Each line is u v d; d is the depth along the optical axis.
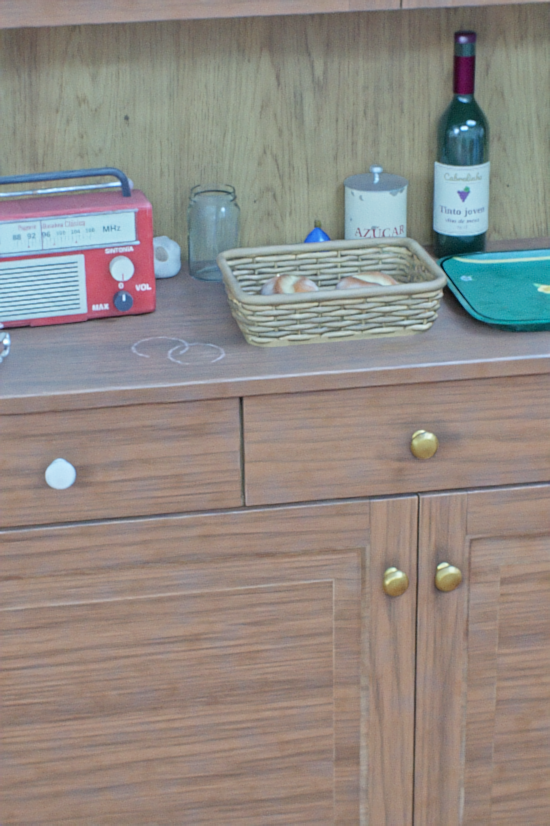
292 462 2.223
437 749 2.420
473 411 2.235
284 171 2.516
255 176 2.512
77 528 2.212
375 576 2.303
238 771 2.386
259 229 2.543
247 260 2.373
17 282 2.276
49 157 2.457
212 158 2.493
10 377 2.166
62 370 2.184
